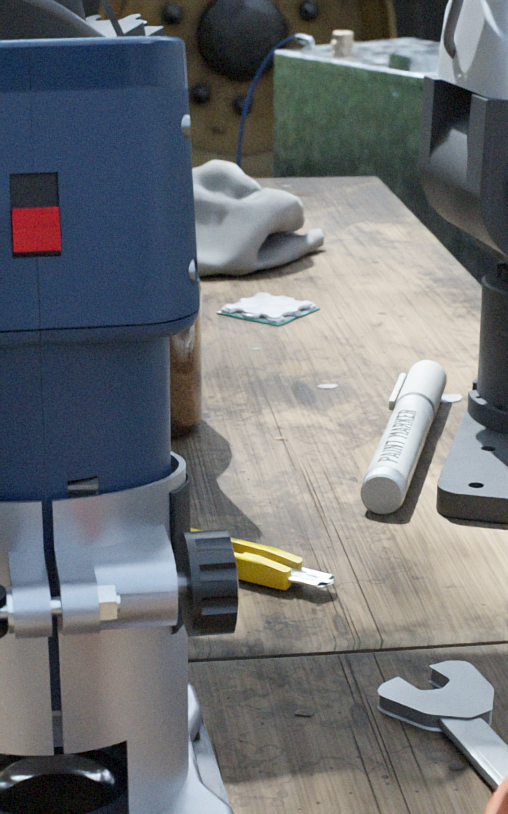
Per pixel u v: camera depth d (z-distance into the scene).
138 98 0.352
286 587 0.560
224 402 0.745
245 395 0.754
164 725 0.408
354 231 1.056
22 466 0.370
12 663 0.382
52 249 0.351
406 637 0.532
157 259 0.359
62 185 0.352
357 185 1.191
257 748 0.467
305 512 0.628
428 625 0.540
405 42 2.138
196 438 0.702
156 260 0.359
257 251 0.949
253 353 0.814
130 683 0.394
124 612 0.370
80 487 0.373
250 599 0.557
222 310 0.877
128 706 0.395
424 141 0.678
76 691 0.387
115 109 0.351
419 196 1.899
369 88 1.928
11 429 0.367
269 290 0.922
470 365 0.798
